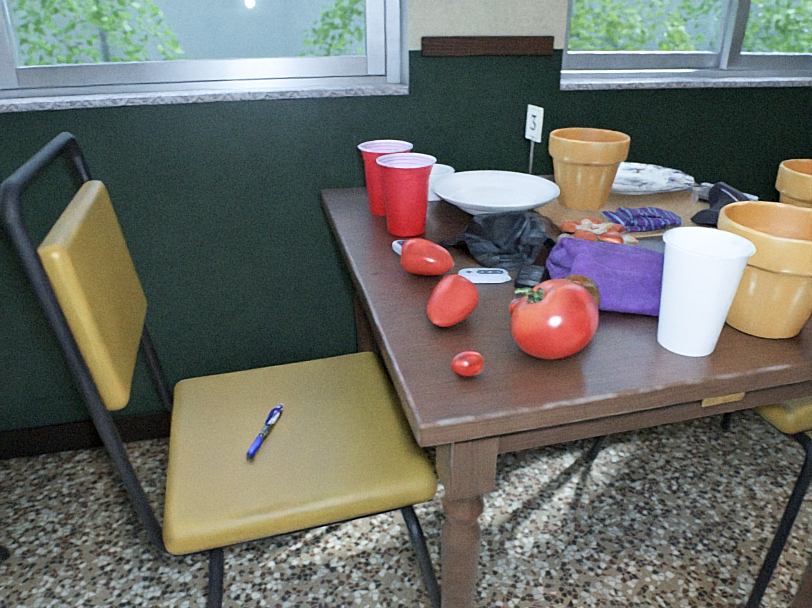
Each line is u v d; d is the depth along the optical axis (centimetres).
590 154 102.7
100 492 148.3
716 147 171.7
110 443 72.4
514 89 150.0
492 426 56.0
